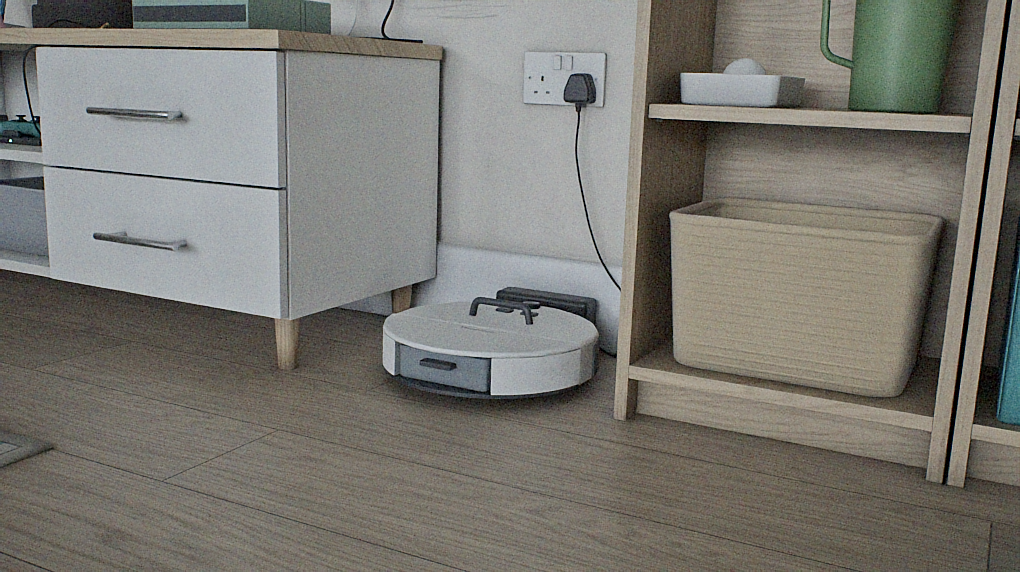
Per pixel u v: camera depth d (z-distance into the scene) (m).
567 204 1.644
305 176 1.407
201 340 1.629
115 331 1.667
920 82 1.149
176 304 1.877
